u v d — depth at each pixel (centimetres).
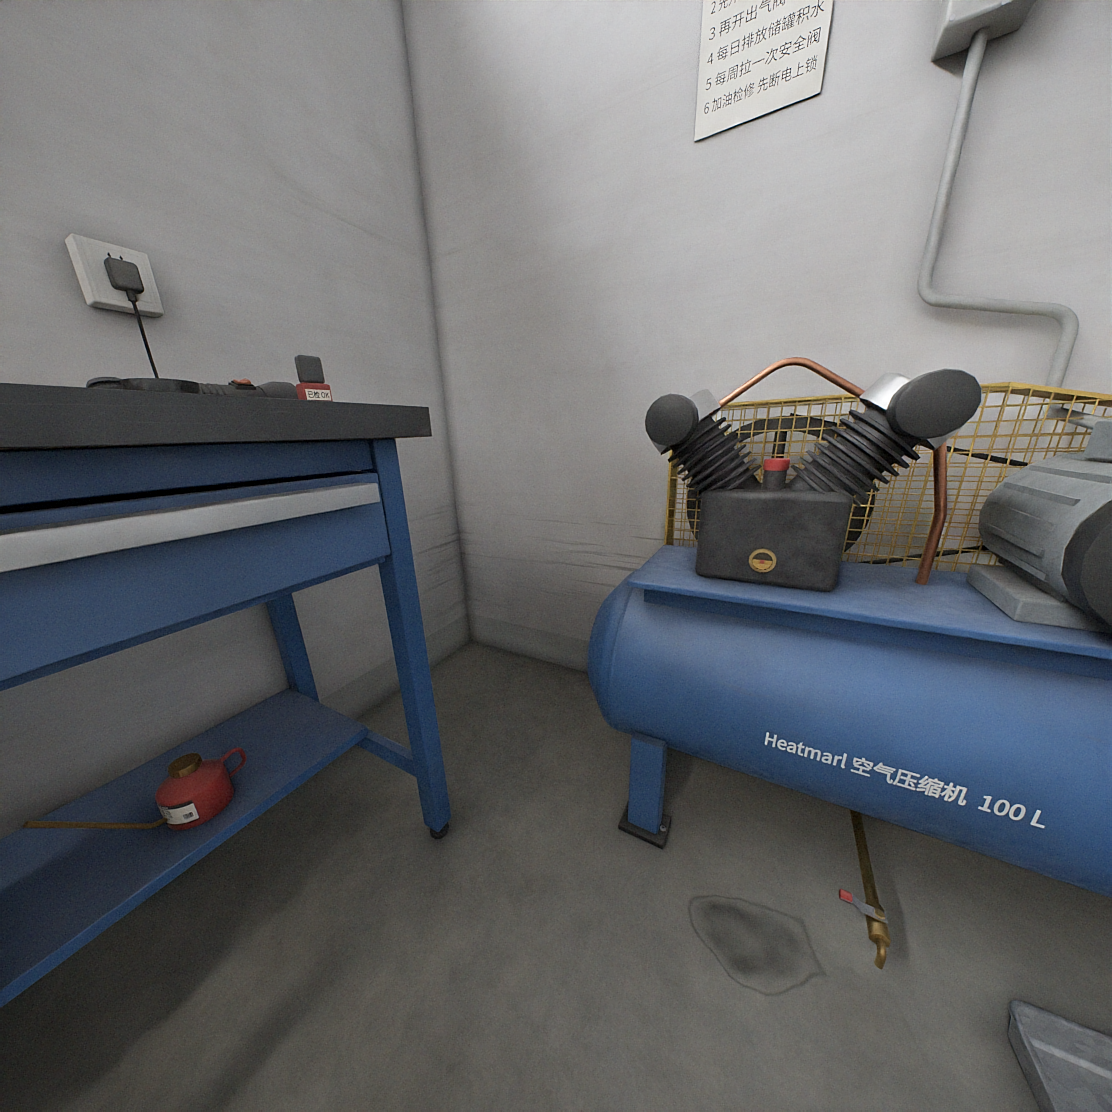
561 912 66.0
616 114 84.6
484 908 67.1
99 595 32.6
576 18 83.2
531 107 92.2
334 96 89.1
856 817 68.4
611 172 88.0
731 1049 50.6
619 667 70.1
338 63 88.9
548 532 124.1
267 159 79.8
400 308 110.7
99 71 60.1
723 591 61.9
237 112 74.8
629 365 97.9
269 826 83.4
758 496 60.0
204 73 70.2
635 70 80.9
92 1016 56.2
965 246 66.1
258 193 79.2
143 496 67.0
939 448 55.8
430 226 113.9
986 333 67.6
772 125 73.3
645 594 71.7
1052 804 45.1
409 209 109.2
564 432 111.6
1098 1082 46.7
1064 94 57.4
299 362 49.1
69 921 48.0
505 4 88.9
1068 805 44.4
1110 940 59.5
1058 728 45.2
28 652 29.8
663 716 67.7
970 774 48.2
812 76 68.8
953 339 69.7
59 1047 53.4
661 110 80.6
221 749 74.7
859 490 55.4
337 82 89.2
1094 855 44.6
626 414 101.6
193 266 72.1
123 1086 49.8
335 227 92.8
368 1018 54.8
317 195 88.6
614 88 83.4
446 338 122.2
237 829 60.4
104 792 66.2
